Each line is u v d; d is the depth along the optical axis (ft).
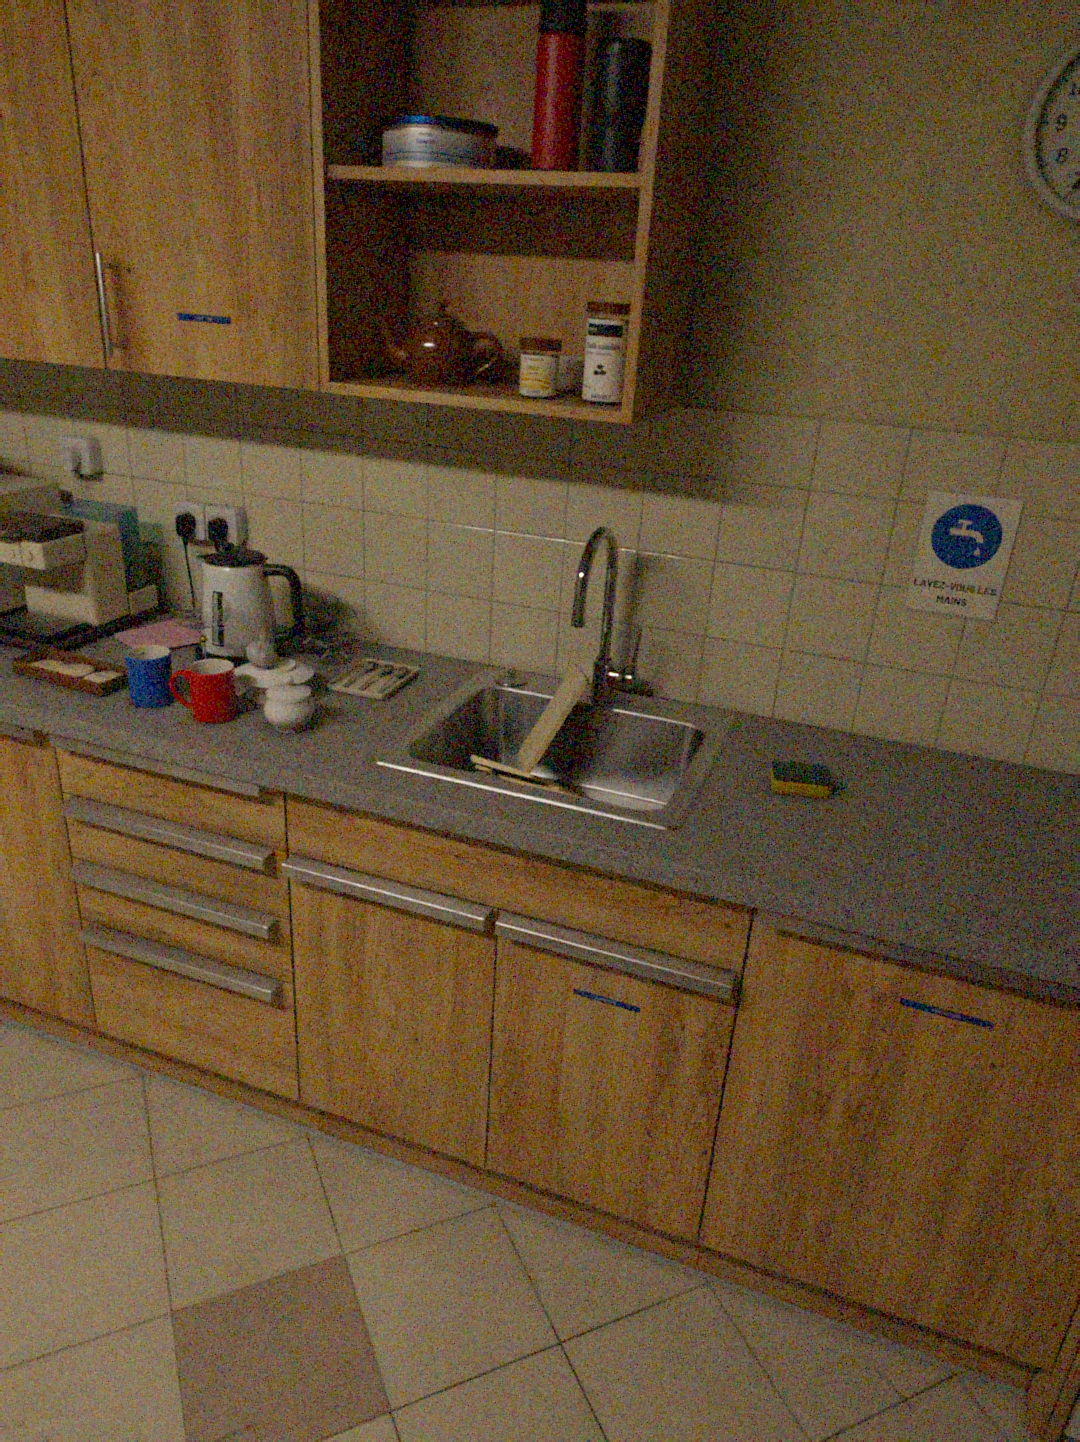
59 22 5.374
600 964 5.264
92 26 5.317
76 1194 6.389
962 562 5.686
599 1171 5.798
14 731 6.070
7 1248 6.023
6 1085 7.186
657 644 6.528
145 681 5.948
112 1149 6.722
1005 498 5.492
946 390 5.435
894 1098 4.916
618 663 6.675
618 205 5.593
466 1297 5.889
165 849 6.132
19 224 5.910
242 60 5.097
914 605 5.862
